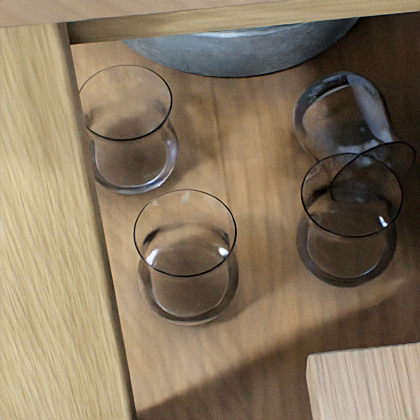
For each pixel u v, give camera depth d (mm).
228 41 1116
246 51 1134
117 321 746
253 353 1018
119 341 746
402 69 1186
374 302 1043
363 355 615
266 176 1118
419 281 1053
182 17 558
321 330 1029
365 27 1217
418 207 1096
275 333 1028
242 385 1002
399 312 1037
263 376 1006
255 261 1068
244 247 1076
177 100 1170
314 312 1038
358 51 1200
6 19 450
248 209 1098
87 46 1210
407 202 1099
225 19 562
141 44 1171
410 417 596
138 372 1010
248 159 1130
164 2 451
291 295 1048
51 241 633
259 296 1048
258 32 1102
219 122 1154
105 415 819
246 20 564
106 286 679
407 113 1156
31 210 607
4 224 615
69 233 629
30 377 760
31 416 807
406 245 1074
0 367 744
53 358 742
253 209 1098
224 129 1150
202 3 454
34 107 541
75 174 586
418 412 598
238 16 562
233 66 1159
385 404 600
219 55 1140
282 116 1157
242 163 1127
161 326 1034
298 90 1174
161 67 1194
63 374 762
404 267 1061
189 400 995
